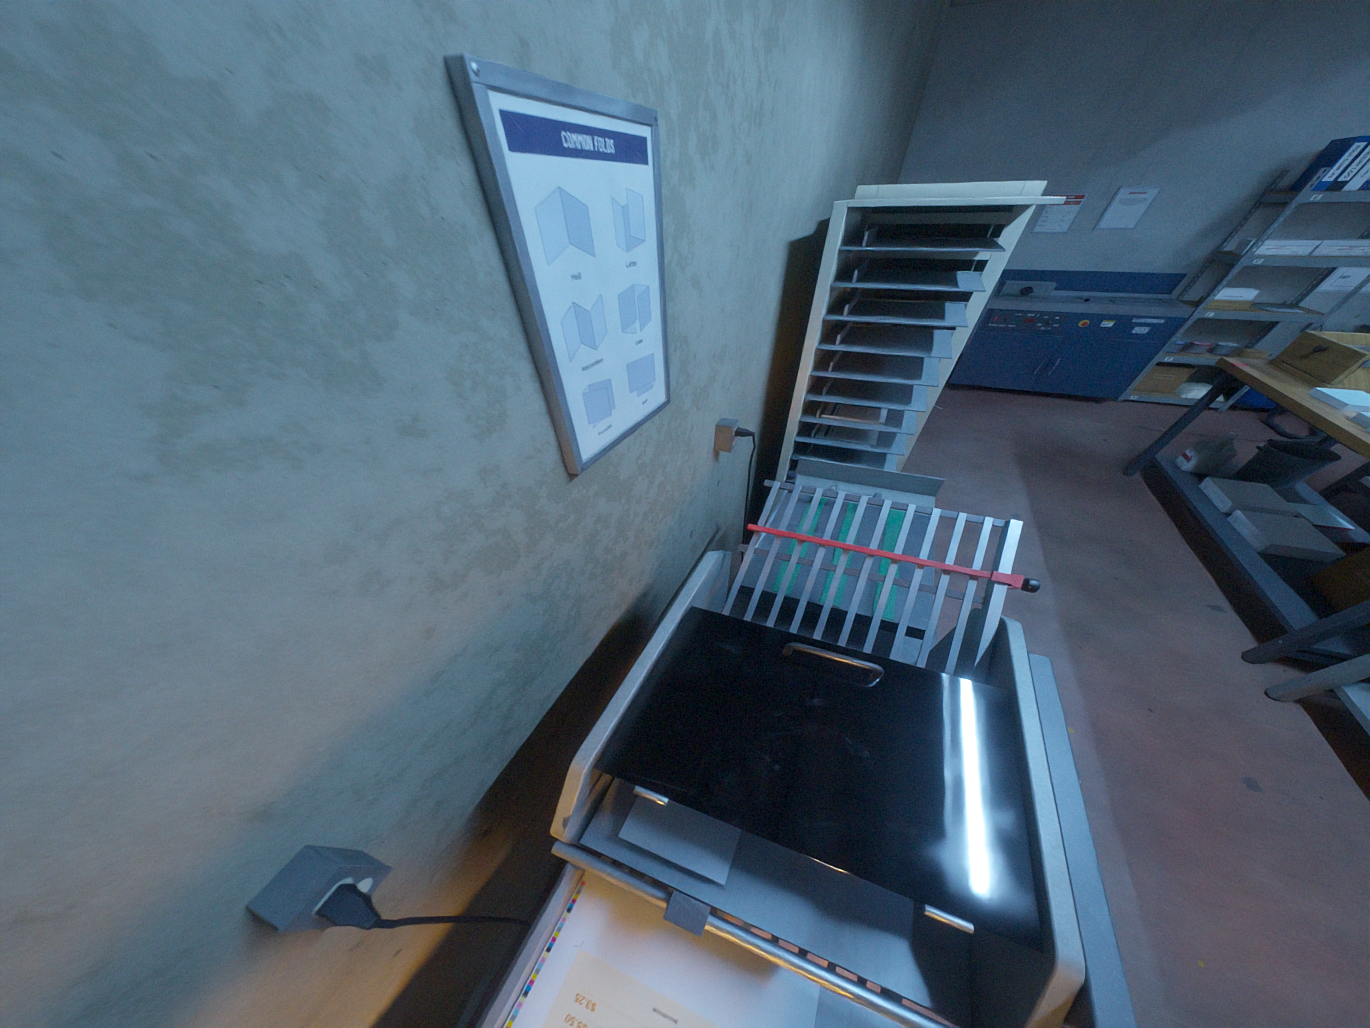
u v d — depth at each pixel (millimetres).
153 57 202
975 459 3016
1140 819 1277
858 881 543
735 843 556
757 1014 450
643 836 564
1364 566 1641
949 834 582
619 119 465
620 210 515
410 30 287
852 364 1549
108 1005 314
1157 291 3406
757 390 1507
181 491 260
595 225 485
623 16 443
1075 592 2003
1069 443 3184
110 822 281
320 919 407
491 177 358
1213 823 1266
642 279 606
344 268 297
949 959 487
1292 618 1647
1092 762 1407
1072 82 2898
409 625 451
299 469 312
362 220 297
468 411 430
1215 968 1031
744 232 927
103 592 244
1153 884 1157
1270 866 1184
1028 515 2485
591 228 481
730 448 1235
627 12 446
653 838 562
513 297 434
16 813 242
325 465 327
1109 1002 365
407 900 610
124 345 222
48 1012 284
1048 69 2893
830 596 772
